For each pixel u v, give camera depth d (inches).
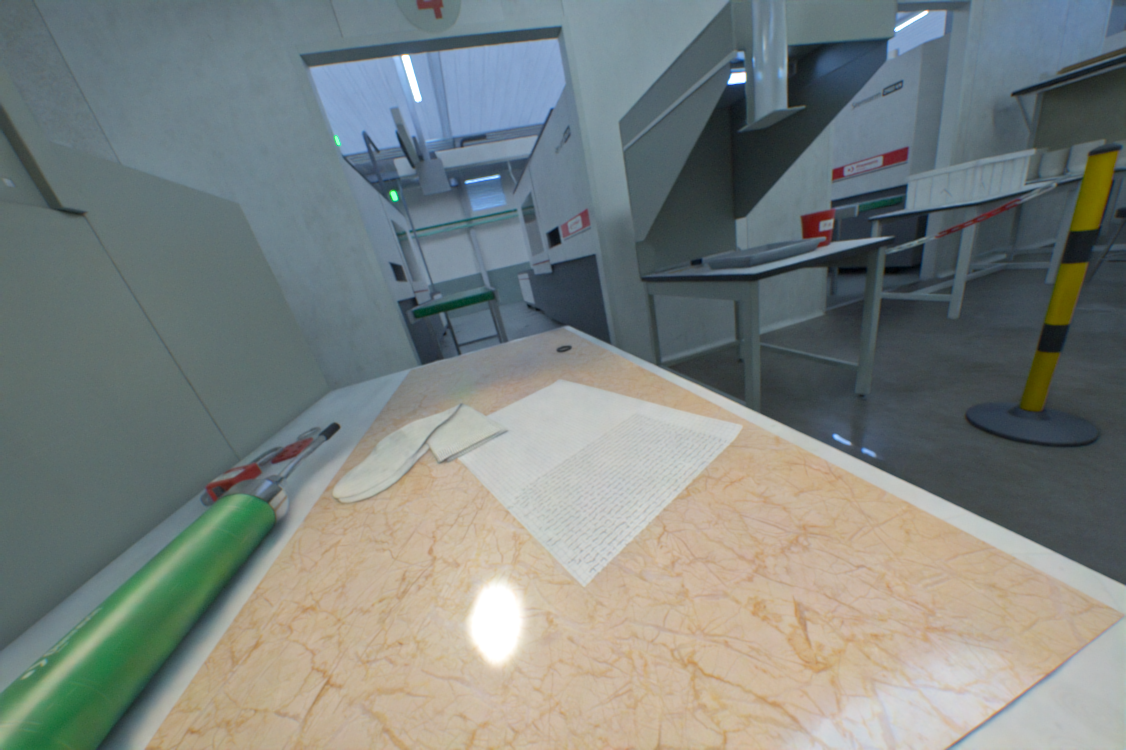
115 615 7.26
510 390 21.45
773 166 64.20
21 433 11.36
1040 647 4.83
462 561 9.04
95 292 15.03
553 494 10.82
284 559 10.71
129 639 7.06
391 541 10.43
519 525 9.86
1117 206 144.74
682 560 7.63
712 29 39.42
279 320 28.73
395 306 77.51
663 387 16.71
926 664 4.99
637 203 67.70
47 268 13.42
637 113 58.56
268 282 28.71
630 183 67.97
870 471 8.82
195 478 17.31
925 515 7.26
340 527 11.69
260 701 6.66
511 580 8.14
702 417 12.96
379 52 64.83
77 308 14.14
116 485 13.77
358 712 6.13
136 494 14.41
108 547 12.88
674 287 64.43
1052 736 4.05
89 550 12.28
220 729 6.31
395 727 5.79
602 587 7.45
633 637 6.34
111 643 6.83
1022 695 4.45
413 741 5.54
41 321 12.78
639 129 59.42
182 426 17.44
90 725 5.99
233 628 8.54
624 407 15.52
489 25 66.38
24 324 12.23
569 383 19.82
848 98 49.29
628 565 7.82
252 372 23.74
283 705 6.51
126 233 17.28
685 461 10.89
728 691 5.27
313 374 31.59
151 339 17.09
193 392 18.66
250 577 10.29
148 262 18.10
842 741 4.47
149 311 17.40
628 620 6.66
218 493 15.95
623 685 5.66
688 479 10.07
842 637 5.58
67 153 15.32
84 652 6.51
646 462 11.30
